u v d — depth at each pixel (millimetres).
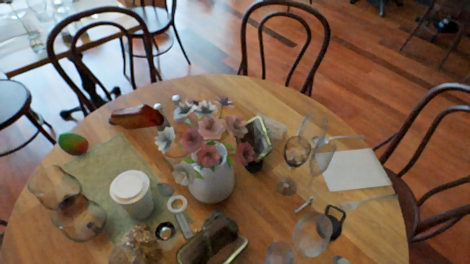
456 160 1867
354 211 805
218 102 687
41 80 2258
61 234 737
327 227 726
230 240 734
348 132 1000
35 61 1209
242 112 1048
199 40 2705
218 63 2477
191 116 1026
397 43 2780
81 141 862
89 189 819
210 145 638
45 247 715
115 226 751
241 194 828
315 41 2757
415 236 1126
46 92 2169
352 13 3156
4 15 1447
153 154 912
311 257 719
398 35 2879
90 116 1011
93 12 1151
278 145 952
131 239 693
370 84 2353
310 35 1308
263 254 720
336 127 1013
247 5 3203
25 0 1559
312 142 951
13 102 1458
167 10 2108
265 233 755
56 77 2287
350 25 2981
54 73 2319
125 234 714
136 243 686
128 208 693
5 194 1610
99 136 953
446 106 2206
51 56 1128
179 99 937
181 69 2406
